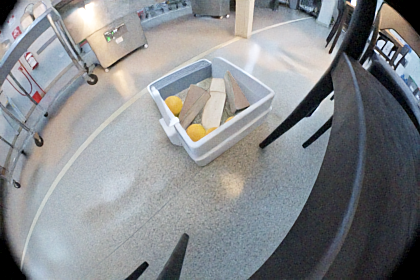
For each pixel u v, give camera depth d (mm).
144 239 365
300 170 459
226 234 373
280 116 598
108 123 660
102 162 535
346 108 76
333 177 56
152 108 682
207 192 454
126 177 495
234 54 920
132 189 468
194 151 373
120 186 474
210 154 423
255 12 2001
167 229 389
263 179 460
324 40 1304
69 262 219
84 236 334
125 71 956
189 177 486
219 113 543
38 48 743
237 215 404
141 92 763
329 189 53
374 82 72
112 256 309
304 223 53
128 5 695
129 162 530
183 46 1069
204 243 360
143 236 371
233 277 283
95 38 703
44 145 640
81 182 479
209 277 289
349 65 88
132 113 679
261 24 1432
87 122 692
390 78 105
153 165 518
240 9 870
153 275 286
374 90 64
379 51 466
